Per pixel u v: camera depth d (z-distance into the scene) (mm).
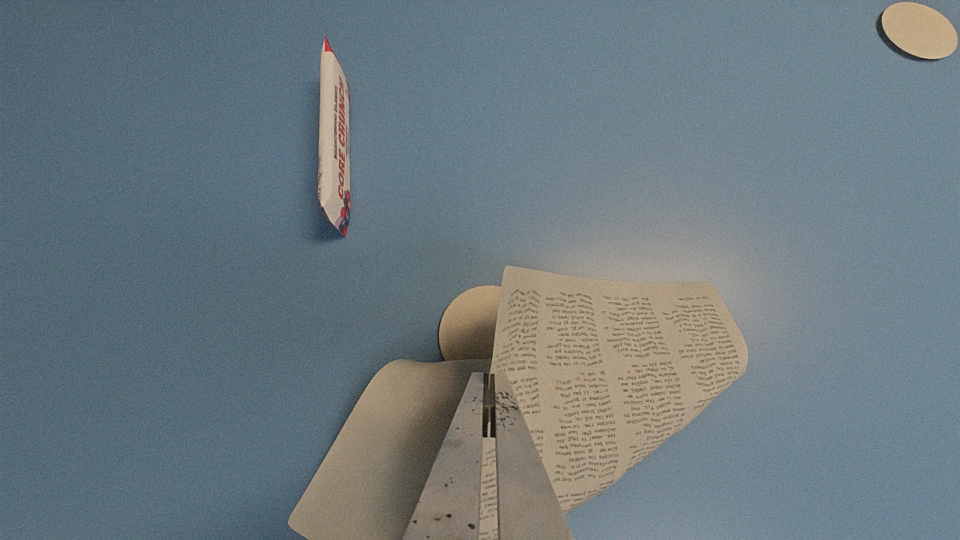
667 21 354
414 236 284
